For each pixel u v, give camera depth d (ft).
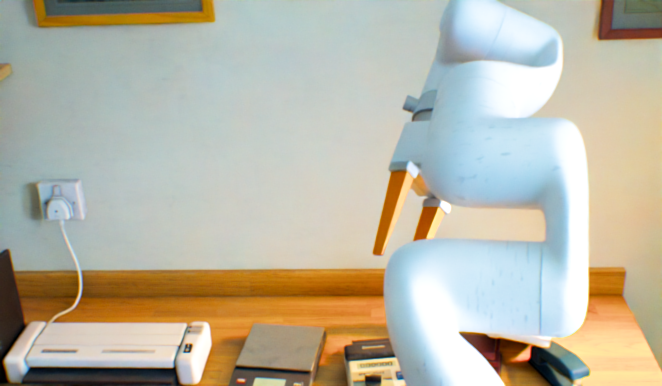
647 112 5.149
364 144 5.359
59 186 5.519
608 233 5.519
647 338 5.849
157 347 4.955
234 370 4.930
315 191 5.524
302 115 5.301
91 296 5.918
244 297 5.825
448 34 3.054
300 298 5.781
